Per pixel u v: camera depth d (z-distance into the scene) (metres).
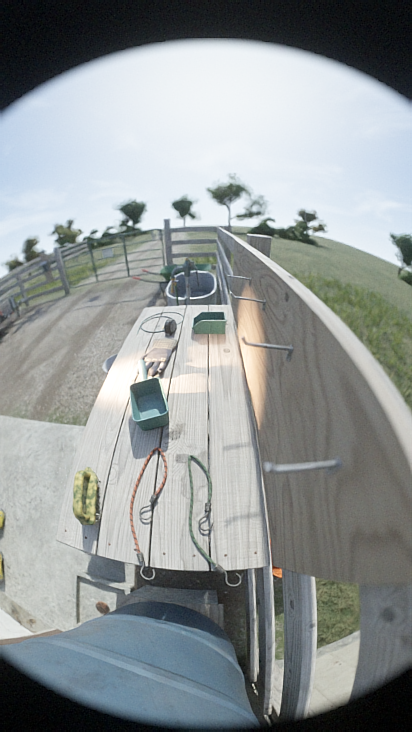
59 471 1.196
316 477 0.221
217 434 0.577
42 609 0.354
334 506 0.169
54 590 0.525
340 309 3.360
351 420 0.163
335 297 3.810
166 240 3.754
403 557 0.058
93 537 0.344
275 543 0.330
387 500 0.098
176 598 0.561
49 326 2.975
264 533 0.378
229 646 0.251
